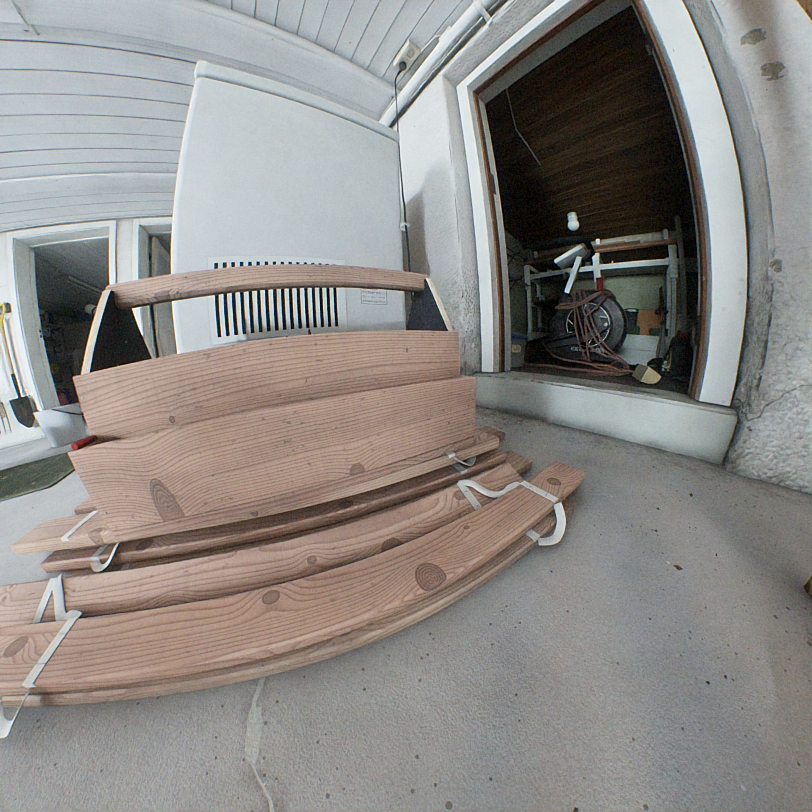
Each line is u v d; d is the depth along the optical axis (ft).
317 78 1.315
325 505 0.900
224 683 0.234
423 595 0.521
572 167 2.858
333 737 0.193
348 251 1.572
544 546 0.730
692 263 3.104
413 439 0.975
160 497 0.447
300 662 0.330
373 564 0.607
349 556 0.673
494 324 2.684
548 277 7.373
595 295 3.297
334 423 0.769
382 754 0.171
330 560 0.646
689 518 0.602
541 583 0.574
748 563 0.290
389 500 0.970
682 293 3.483
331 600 0.469
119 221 2.248
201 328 1.051
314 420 0.727
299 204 1.202
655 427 1.290
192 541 0.568
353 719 0.236
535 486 0.949
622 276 5.579
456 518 0.870
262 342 0.670
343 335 0.832
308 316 1.518
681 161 1.552
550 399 2.091
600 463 1.256
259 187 0.977
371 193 1.514
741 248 0.540
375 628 0.438
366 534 0.756
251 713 0.199
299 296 1.434
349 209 1.454
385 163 1.478
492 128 2.294
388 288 1.163
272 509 0.720
